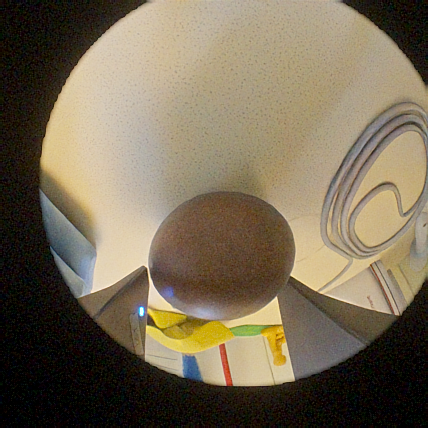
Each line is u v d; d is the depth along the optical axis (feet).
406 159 0.351
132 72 0.183
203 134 0.256
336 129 0.280
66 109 0.173
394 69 0.215
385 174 0.363
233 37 0.184
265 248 0.181
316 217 0.394
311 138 0.284
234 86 0.224
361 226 0.464
